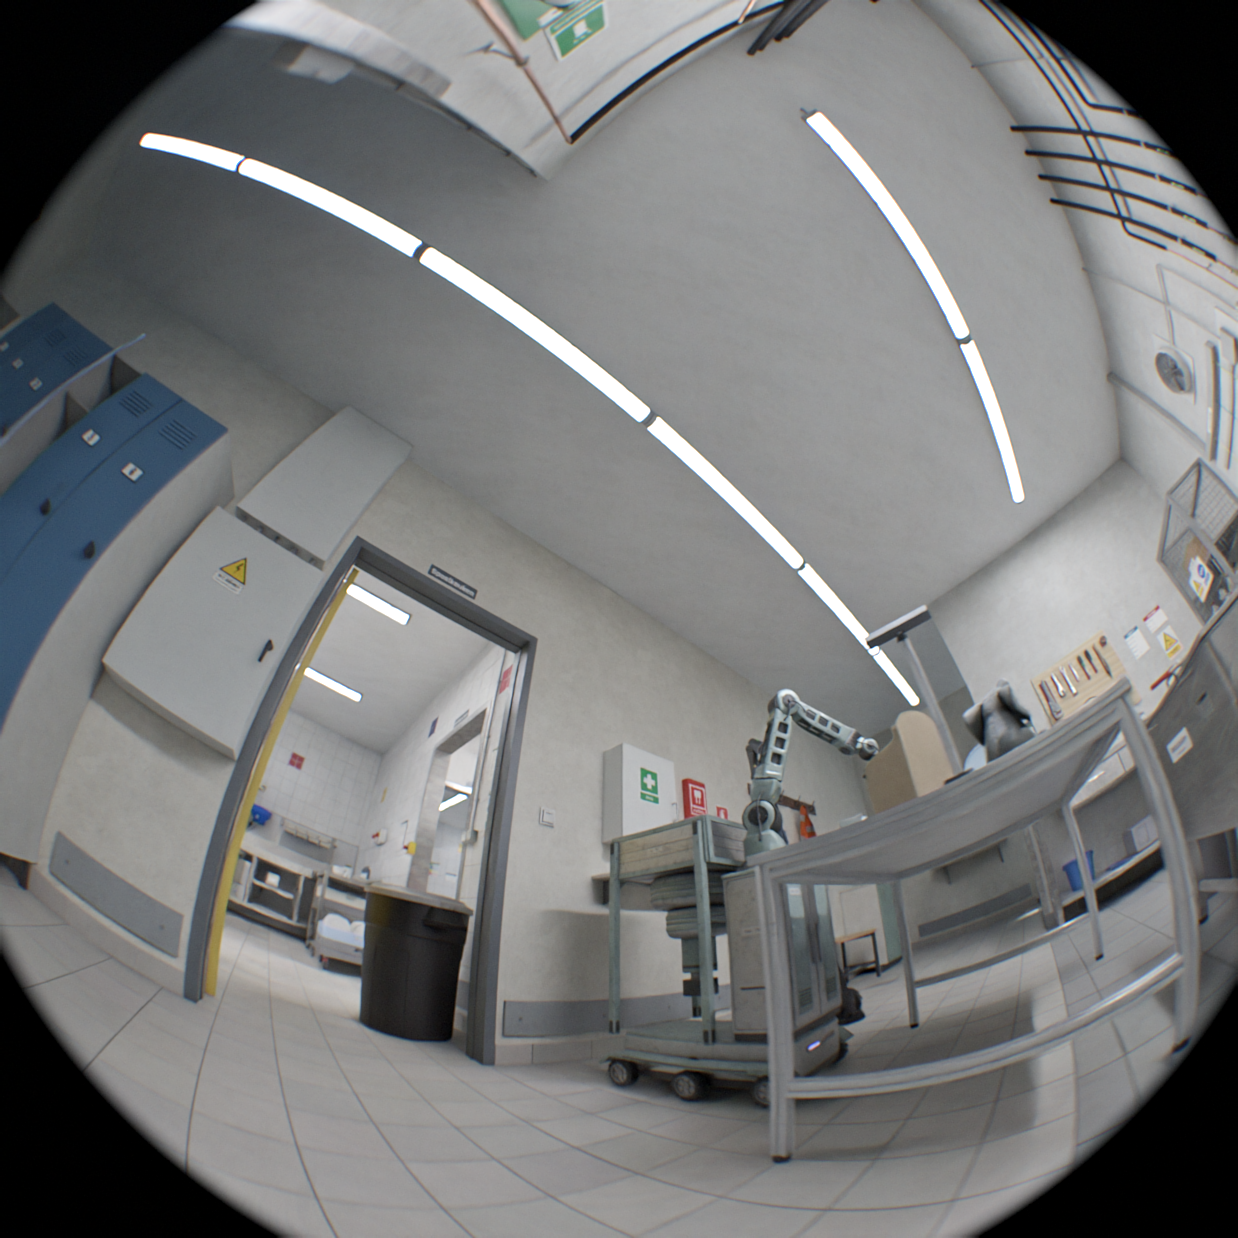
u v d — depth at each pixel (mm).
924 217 1278
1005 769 531
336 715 4840
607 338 1980
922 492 2580
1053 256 1124
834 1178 200
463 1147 358
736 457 2487
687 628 3594
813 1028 805
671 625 3567
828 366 2030
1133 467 1847
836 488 2612
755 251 1607
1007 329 1621
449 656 3870
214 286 1306
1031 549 2686
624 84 780
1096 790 1330
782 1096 429
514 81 445
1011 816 947
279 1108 225
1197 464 921
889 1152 220
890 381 2044
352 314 1723
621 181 1365
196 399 1377
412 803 3458
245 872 2815
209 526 1169
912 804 631
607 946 1652
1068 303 1314
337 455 1895
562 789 2027
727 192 1386
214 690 982
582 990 1431
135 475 720
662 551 3017
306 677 4227
